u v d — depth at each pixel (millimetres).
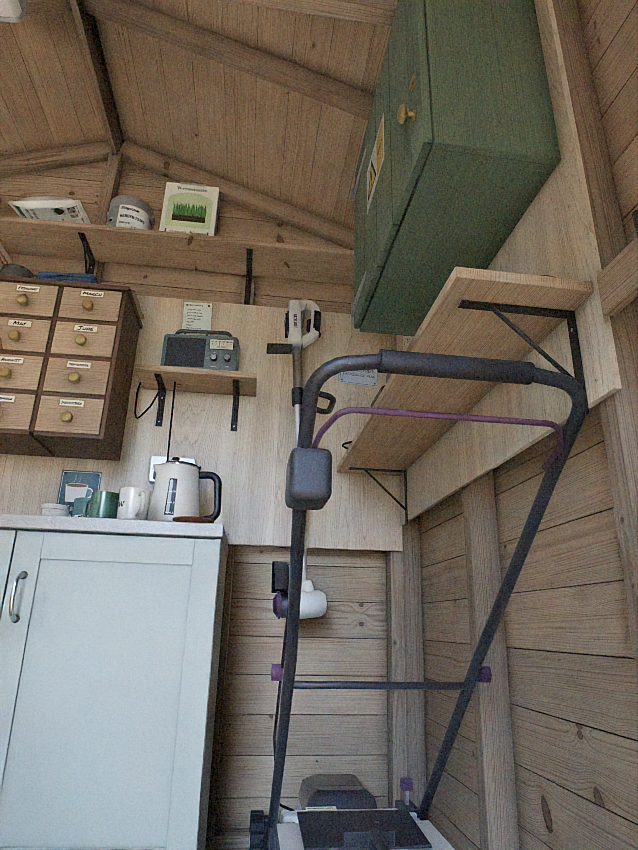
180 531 1409
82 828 1203
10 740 1238
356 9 1361
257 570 1937
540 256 1077
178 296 2240
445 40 1083
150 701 1303
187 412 2002
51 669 1296
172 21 1790
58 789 1220
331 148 2059
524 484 1257
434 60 1060
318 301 2319
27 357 1727
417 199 1127
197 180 2382
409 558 1975
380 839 961
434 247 1269
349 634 1908
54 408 1686
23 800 1204
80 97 2172
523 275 881
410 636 1889
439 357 739
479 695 1246
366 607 1945
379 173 1391
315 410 757
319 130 2006
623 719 872
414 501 1817
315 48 1731
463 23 1107
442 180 1076
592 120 1032
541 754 1102
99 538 1399
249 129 2114
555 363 915
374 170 1459
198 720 1296
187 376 1897
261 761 1748
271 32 1733
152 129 2290
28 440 1712
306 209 2398
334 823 1139
